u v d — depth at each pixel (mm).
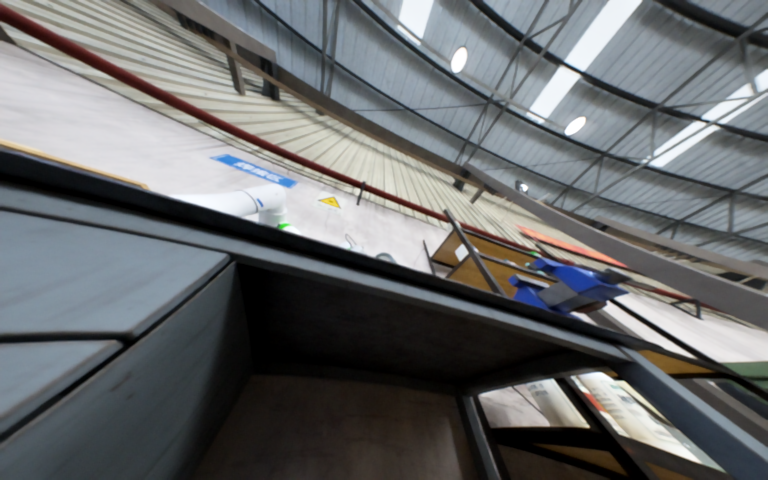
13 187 251
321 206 1688
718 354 2456
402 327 507
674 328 2651
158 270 223
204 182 1330
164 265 228
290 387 684
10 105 1242
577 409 616
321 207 1675
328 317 474
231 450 568
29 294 188
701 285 1710
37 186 260
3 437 171
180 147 1527
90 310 187
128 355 186
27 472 172
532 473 824
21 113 1227
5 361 163
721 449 407
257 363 652
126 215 262
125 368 190
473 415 788
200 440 427
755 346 3039
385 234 1766
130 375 198
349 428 669
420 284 377
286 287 389
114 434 217
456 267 1279
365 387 767
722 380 1802
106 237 235
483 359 647
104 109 1515
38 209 240
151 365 213
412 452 696
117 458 238
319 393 700
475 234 1458
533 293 523
